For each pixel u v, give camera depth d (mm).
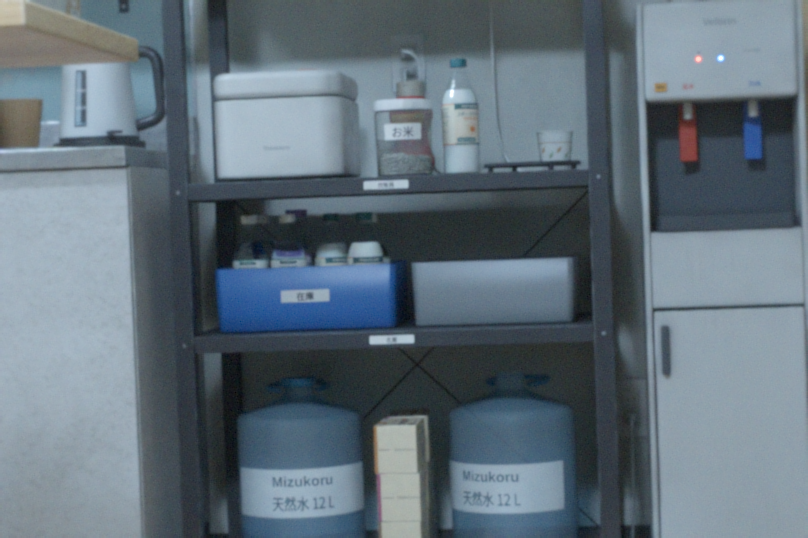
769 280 3560
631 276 3958
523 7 3964
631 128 3949
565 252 3971
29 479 3499
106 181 3467
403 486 3567
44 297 3486
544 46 3962
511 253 3983
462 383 4002
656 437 3593
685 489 3573
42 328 3488
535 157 3971
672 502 3577
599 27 3464
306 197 3762
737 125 3680
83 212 3473
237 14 4026
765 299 3562
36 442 3496
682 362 3567
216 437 4060
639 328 3960
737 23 3541
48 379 3490
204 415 4040
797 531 3555
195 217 4018
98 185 3469
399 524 3568
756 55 3540
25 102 3748
